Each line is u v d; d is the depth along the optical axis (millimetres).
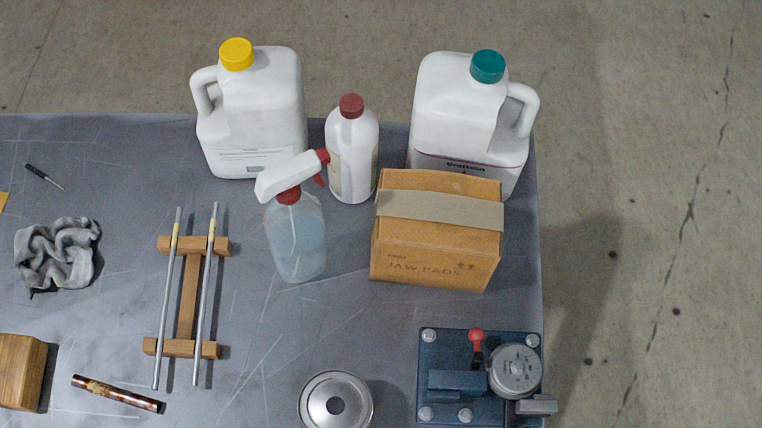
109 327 964
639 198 2046
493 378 885
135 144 1097
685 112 2200
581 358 1828
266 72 878
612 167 2090
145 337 926
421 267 926
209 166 1049
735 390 1789
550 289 1912
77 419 904
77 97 2162
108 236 1025
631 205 2034
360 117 873
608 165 2093
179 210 1007
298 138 979
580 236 1984
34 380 891
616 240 1982
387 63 2234
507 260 1025
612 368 1817
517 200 1068
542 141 2121
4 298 976
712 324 1875
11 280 989
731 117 2204
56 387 922
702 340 1854
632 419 1756
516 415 881
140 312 975
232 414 918
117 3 2351
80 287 984
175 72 2206
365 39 2277
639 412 1764
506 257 1027
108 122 1115
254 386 936
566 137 2131
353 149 895
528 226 1049
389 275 973
